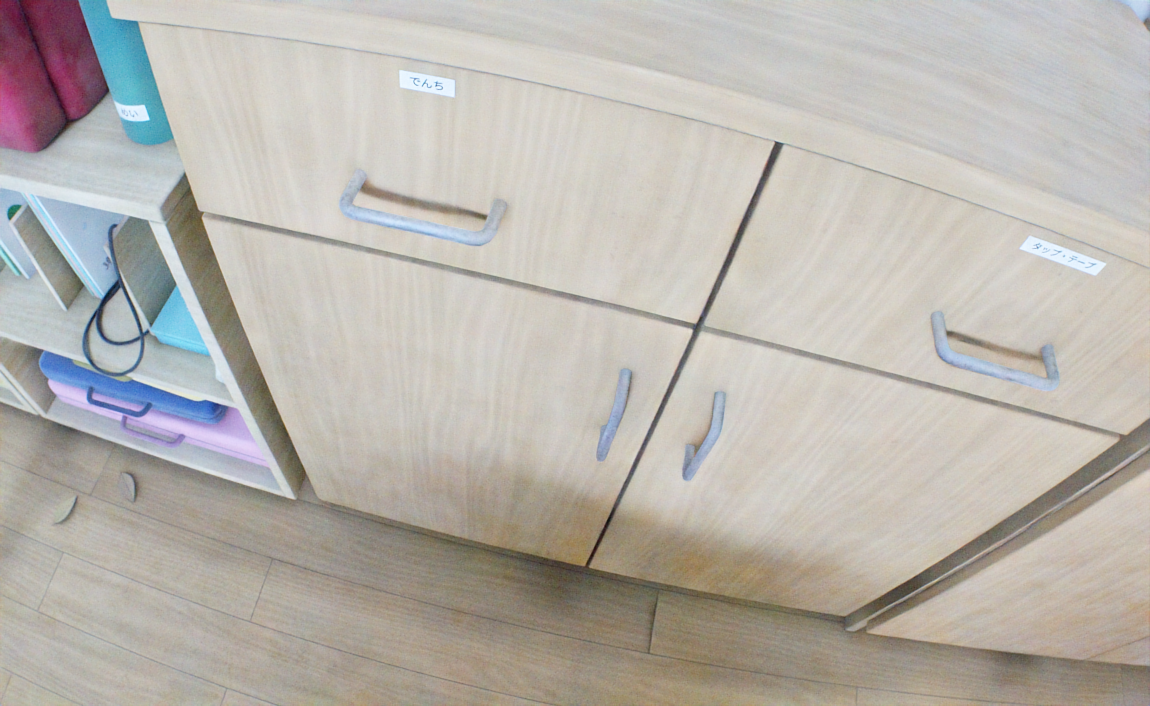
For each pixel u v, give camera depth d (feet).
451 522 3.357
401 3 1.258
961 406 1.897
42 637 3.039
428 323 2.054
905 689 3.566
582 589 3.686
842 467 2.283
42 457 3.565
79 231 2.721
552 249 1.710
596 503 2.851
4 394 3.546
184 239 2.029
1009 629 3.184
